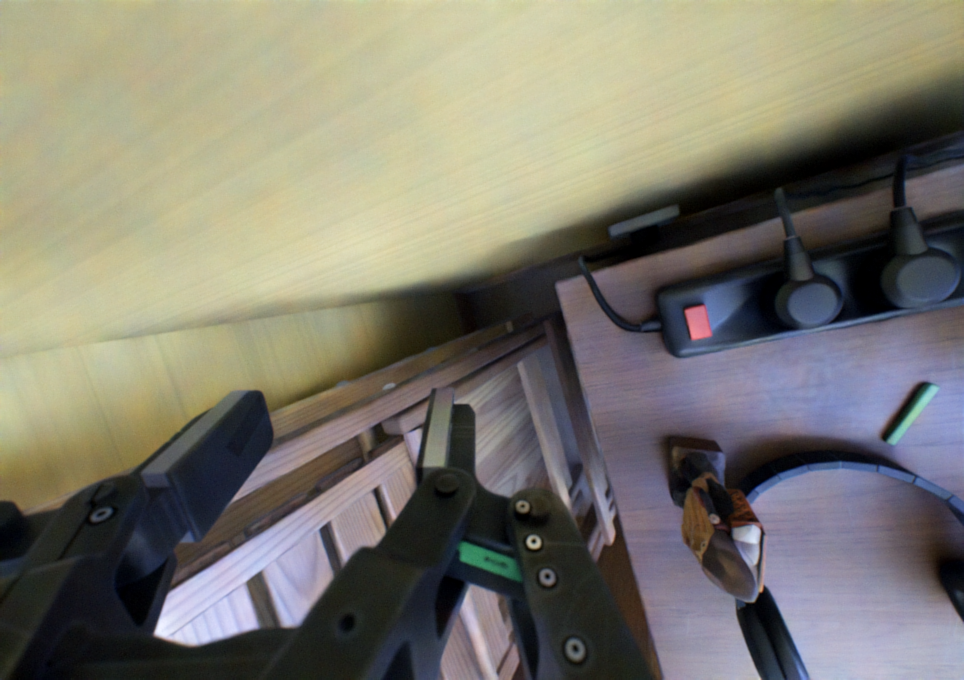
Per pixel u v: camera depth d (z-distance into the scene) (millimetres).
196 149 88
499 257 488
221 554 245
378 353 587
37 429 250
